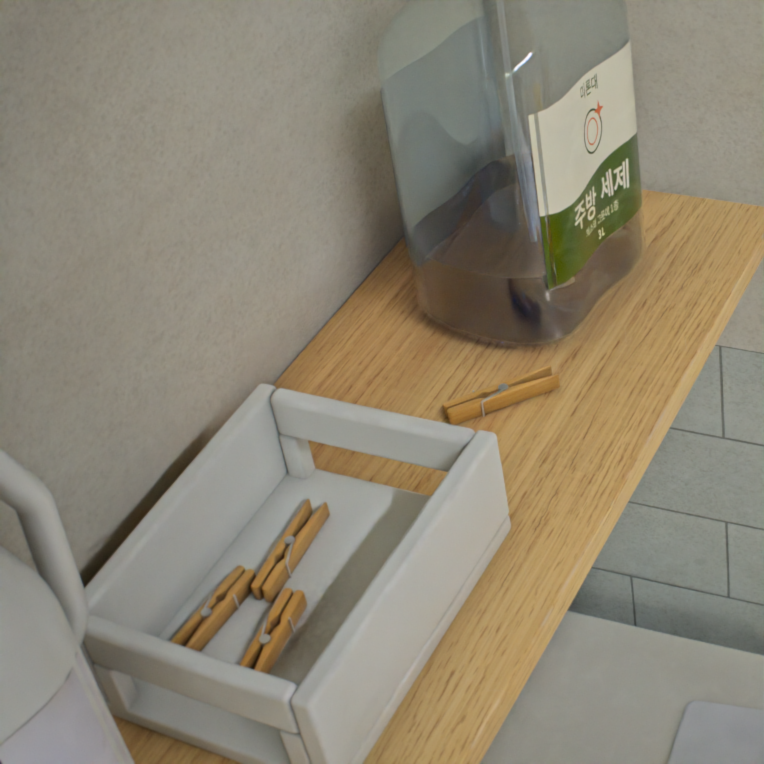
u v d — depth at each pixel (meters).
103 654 0.689
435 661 0.749
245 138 0.880
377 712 0.702
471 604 0.781
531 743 1.296
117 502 0.815
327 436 0.823
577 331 0.973
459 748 0.702
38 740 0.507
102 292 0.776
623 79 0.930
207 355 0.880
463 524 0.764
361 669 0.680
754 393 1.267
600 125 0.924
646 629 1.400
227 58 0.848
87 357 0.772
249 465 0.818
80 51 0.725
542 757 1.282
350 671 0.670
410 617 0.721
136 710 0.715
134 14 0.760
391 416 0.803
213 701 0.671
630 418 0.897
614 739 1.293
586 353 0.953
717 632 1.460
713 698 1.323
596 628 1.405
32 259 0.718
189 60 0.814
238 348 0.910
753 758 1.258
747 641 1.452
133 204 0.790
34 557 0.583
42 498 0.568
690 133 1.143
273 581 0.773
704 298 0.993
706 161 1.152
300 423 0.826
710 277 1.012
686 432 1.321
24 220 0.708
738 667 1.351
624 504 0.857
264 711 0.657
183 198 0.832
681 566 1.424
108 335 0.787
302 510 0.817
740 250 1.036
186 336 0.856
